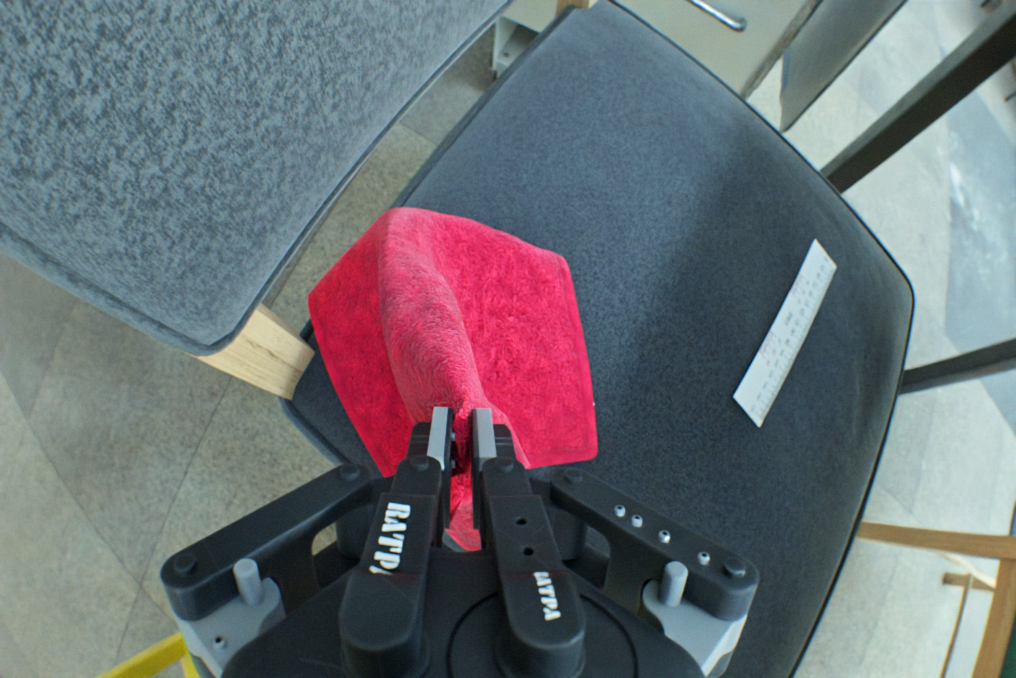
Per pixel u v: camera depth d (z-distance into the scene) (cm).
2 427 59.3
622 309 30.8
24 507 57.5
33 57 5.1
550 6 60.5
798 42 63.8
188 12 8.5
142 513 63.8
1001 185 117.7
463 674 6.0
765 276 32.6
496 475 11.5
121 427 66.0
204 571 6.7
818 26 56.4
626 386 29.9
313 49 13.3
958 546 52.1
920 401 88.9
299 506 9.2
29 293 66.2
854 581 78.0
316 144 16.3
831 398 31.4
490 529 9.2
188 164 11.3
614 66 34.2
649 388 30.2
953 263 100.6
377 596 6.2
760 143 34.8
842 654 74.5
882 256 35.5
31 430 61.2
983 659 37.8
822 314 32.3
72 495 61.1
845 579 77.8
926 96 37.5
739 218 32.9
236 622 6.6
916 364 90.7
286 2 11.2
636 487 28.7
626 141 32.8
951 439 88.6
